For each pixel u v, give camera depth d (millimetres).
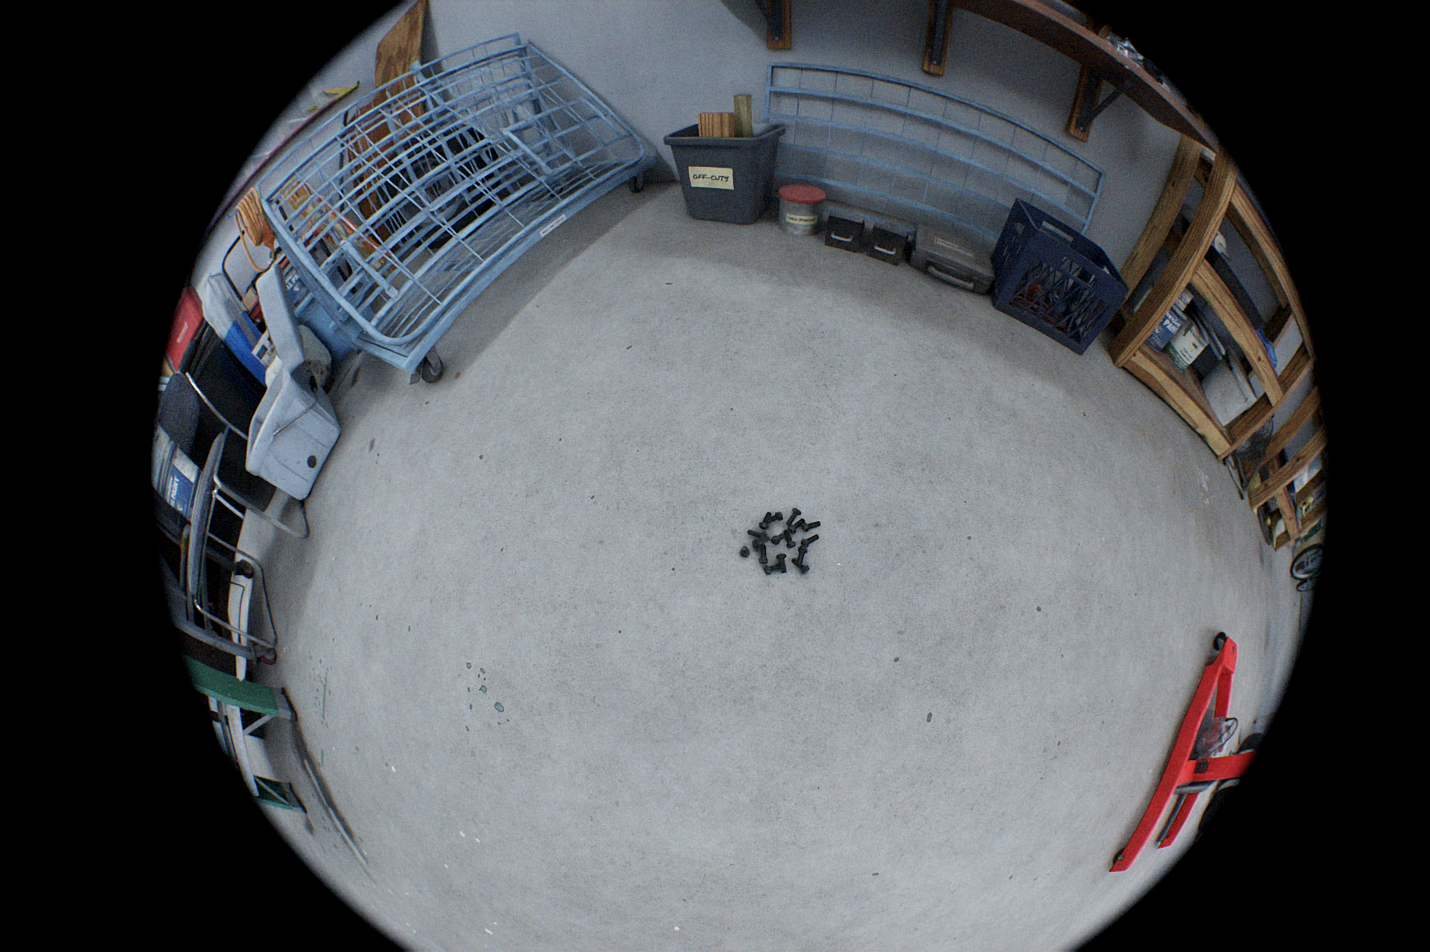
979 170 682
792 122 798
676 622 492
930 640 462
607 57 620
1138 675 356
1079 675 395
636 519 559
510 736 404
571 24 438
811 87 655
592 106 765
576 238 972
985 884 224
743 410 639
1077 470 566
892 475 577
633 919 245
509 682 444
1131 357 643
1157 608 408
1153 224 375
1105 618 430
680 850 331
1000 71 331
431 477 606
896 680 441
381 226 1039
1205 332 370
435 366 693
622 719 429
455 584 511
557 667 460
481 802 335
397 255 692
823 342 706
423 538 548
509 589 511
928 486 567
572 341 740
